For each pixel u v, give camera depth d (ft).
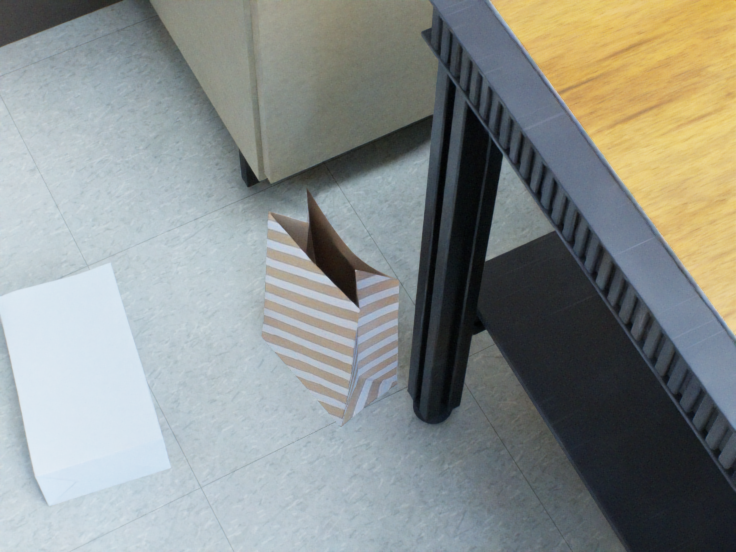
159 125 5.550
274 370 5.000
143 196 5.374
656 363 2.555
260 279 5.194
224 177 5.427
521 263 4.357
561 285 4.319
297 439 4.864
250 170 5.316
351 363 4.521
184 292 5.159
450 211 3.693
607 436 4.060
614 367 4.176
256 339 5.064
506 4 2.830
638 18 2.818
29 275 5.183
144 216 5.327
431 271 4.112
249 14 4.256
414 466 4.821
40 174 5.417
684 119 2.688
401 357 5.037
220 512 4.721
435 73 4.925
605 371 4.169
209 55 4.902
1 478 4.769
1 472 4.780
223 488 4.766
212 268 5.214
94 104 5.597
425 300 4.255
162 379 4.974
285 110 4.646
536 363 4.178
